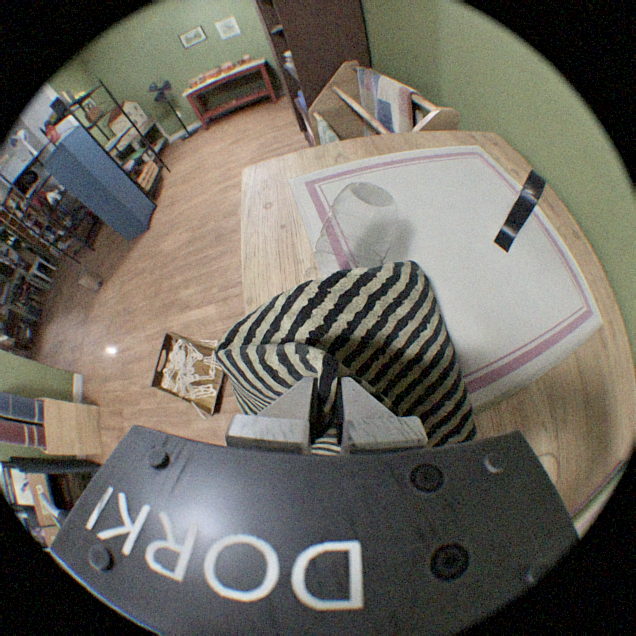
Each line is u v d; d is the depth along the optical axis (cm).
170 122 252.9
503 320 20.1
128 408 123.0
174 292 144.9
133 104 181.7
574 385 14.6
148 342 136.3
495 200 25.1
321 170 33.6
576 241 19.4
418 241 25.5
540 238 21.5
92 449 107.5
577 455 11.2
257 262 29.6
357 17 38.9
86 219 202.2
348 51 57.5
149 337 137.5
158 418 115.7
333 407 9.5
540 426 15.0
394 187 29.3
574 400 14.0
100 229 235.0
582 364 14.9
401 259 25.2
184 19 91.8
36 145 94.1
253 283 28.6
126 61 115.2
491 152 28.9
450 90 36.5
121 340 144.6
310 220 30.0
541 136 19.6
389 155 32.2
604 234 14.5
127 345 141.0
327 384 9.2
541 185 15.6
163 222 181.6
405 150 32.2
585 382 14.0
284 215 31.6
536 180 15.9
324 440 15.2
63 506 63.7
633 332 10.5
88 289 187.6
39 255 226.0
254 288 28.3
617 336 12.9
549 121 15.3
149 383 125.3
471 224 24.7
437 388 17.7
